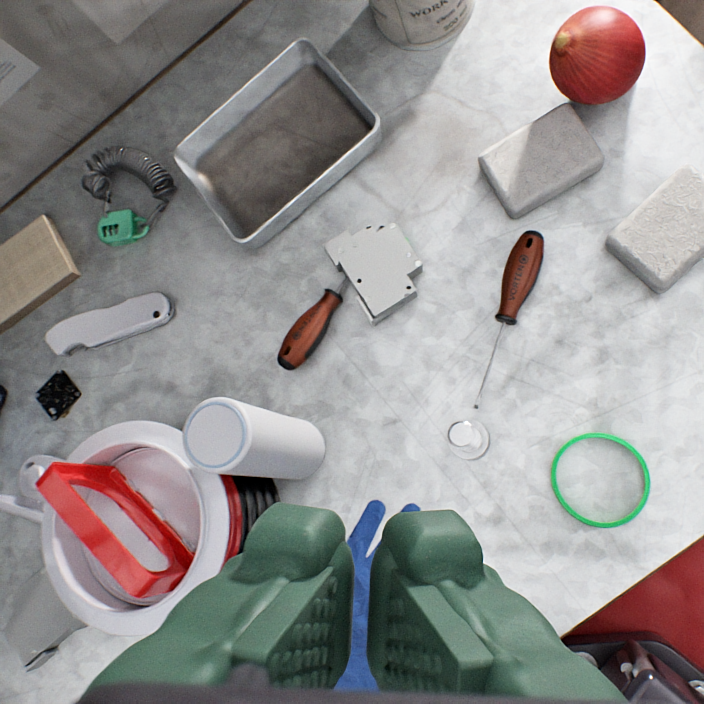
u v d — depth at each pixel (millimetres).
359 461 608
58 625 629
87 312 680
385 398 612
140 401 667
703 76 593
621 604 692
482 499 578
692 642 672
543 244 585
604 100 574
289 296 649
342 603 129
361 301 606
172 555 520
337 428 617
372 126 648
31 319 712
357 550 594
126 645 630
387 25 638
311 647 118
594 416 568
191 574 500
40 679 644
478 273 611
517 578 562
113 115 731
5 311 703
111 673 96
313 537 124
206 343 661
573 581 552
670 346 564
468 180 627
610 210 593
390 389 612
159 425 528
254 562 125
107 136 727
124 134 723
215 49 714
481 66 642
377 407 612
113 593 539
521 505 570
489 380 593
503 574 565
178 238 687
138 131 719
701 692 616
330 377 627
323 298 623
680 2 896
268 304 653
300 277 650
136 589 459
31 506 656
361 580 587
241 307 659
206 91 708
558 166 585
